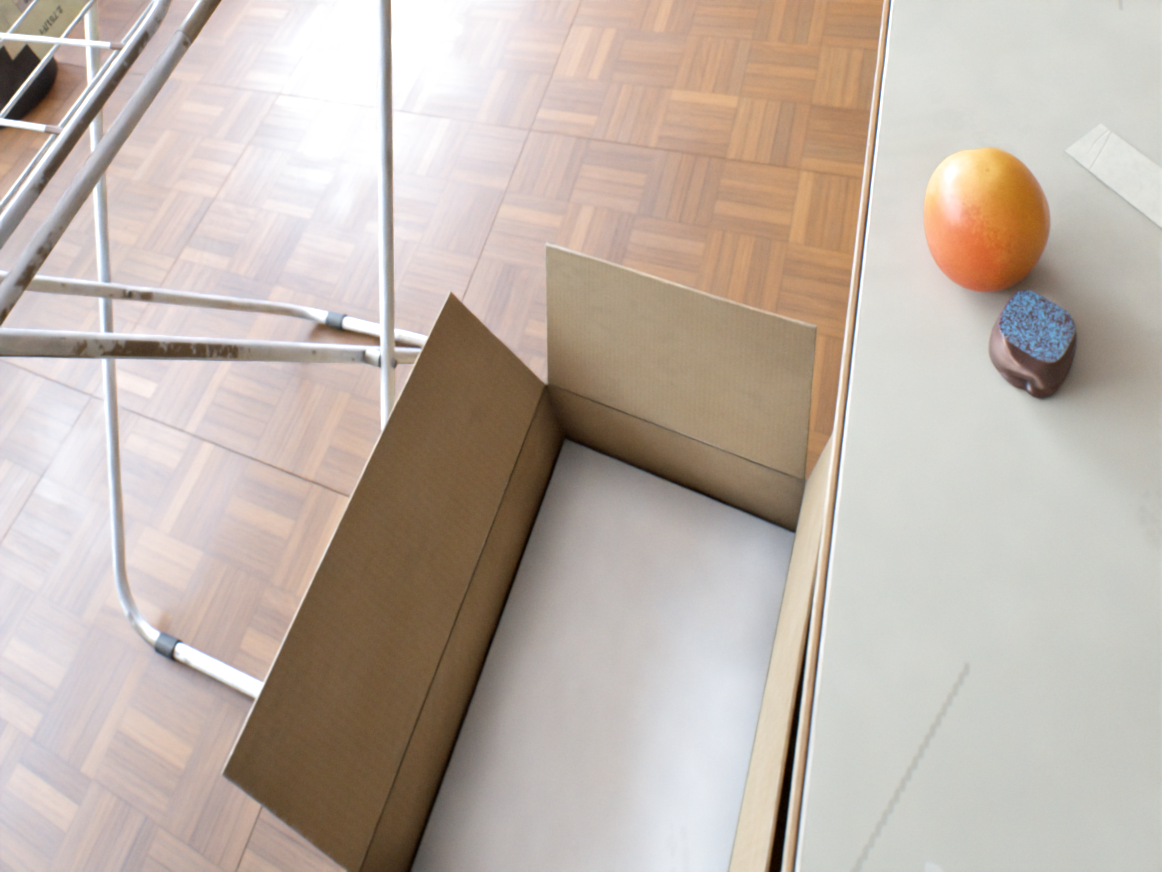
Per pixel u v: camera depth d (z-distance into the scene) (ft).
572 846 2.611
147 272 5.464
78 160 6.383
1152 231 1.255
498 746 2.823
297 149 5.803
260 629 3.875
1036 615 1.011
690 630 2.881
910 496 1.125
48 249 1.848
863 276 1.333
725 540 3.023
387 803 2.536
